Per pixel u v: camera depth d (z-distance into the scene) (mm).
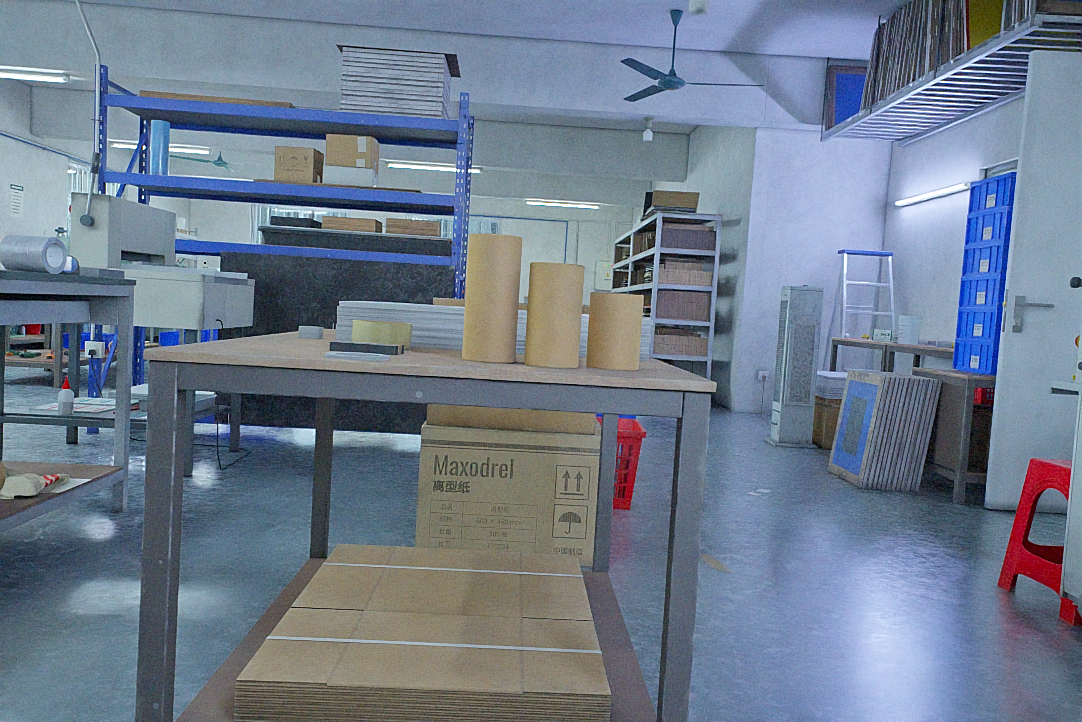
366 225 4950
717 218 8183
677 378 1275
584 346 1688
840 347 7416
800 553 3262
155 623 1248
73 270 2945
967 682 2169
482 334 1368
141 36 7486
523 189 14143
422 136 5234
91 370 4872
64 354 7408
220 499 3552
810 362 5995
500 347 1373
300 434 5287
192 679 1921
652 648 2247
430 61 4882
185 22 7489
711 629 2410
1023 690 2146
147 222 4216
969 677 2201
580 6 6722
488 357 1370
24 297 3197
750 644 2319
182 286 3852
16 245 2779
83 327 10892
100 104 4775
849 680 2130
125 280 3183
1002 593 2931
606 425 2309
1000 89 5938
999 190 4586
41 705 1775
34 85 10829
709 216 8180
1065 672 2281
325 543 2312
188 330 3885
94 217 3822
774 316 8039
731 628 2428
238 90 7752
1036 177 4186
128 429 3291
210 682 1552
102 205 3819
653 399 1249
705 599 2661
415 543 2897
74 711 1757
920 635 2476
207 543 2935
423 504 2889
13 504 2642
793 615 2570
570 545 2913
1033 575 2848
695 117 7677
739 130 8562
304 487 3856
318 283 4863
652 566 2972
